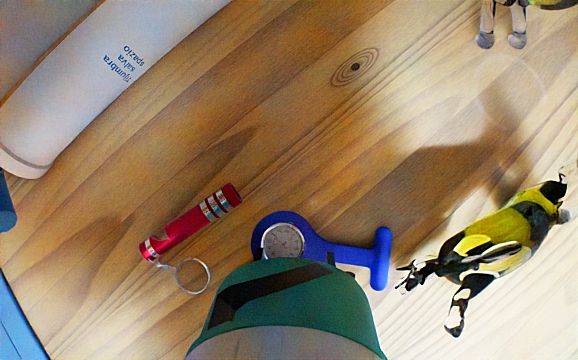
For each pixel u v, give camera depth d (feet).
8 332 0.683
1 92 0.785
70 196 0.718
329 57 0.686
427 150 0.640
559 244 0.585
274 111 0.685
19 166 0.604
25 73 0.783
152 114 0.717
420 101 0.653
